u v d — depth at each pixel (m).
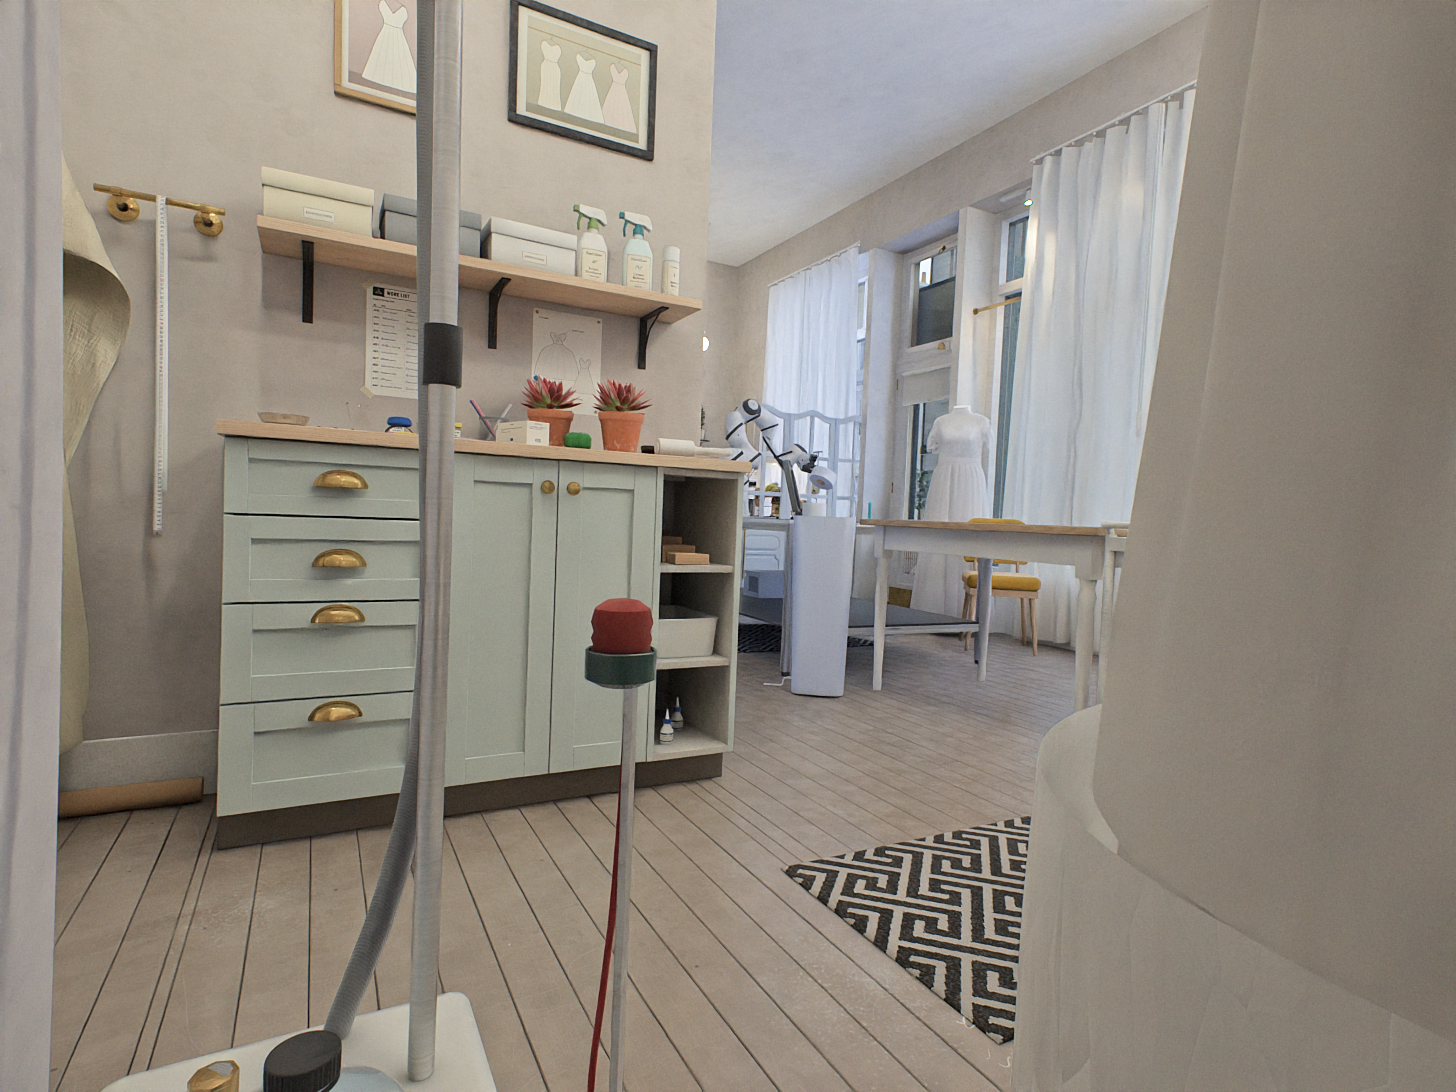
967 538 2.987
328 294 2.047
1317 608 0.184
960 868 1.697
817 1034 1.142
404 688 1.764
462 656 1.820
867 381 6.618
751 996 1.225
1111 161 4.587
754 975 1.280
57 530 0.672
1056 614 4.801
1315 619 0.184
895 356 6.725
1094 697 3.511
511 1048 1.089
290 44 1.983
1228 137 0.247
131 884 1.510
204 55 1.902
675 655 2.145
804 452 4.657
